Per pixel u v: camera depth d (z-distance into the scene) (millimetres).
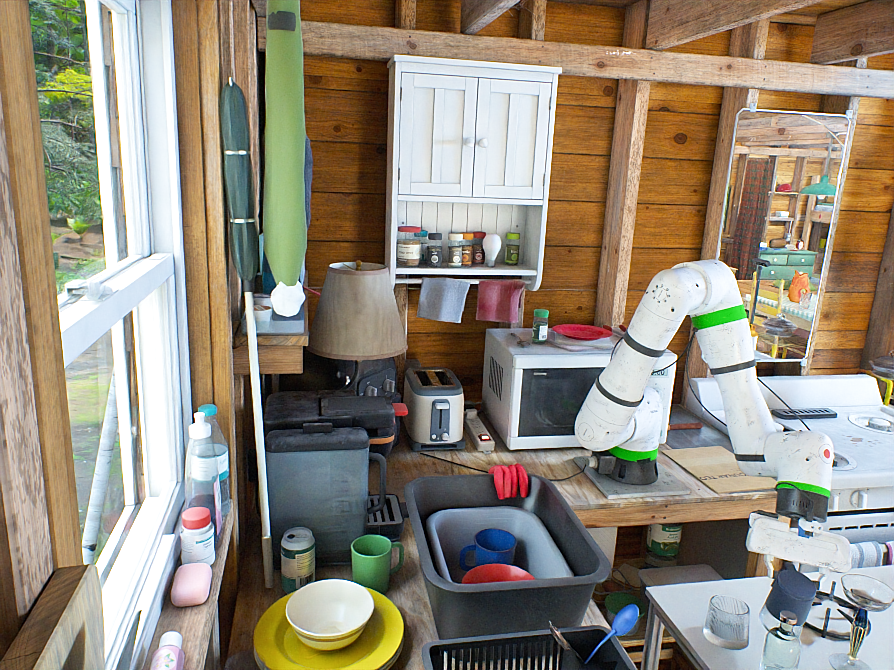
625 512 1787
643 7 2153
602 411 1643
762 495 1832
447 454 1992
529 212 2191
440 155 1969
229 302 1219
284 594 1320
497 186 2025
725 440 2190
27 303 344
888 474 1929
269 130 1132
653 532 2262
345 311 1546
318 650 1144
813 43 2264
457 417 1992
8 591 332
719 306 1589
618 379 1608
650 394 1815
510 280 2156
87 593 368
